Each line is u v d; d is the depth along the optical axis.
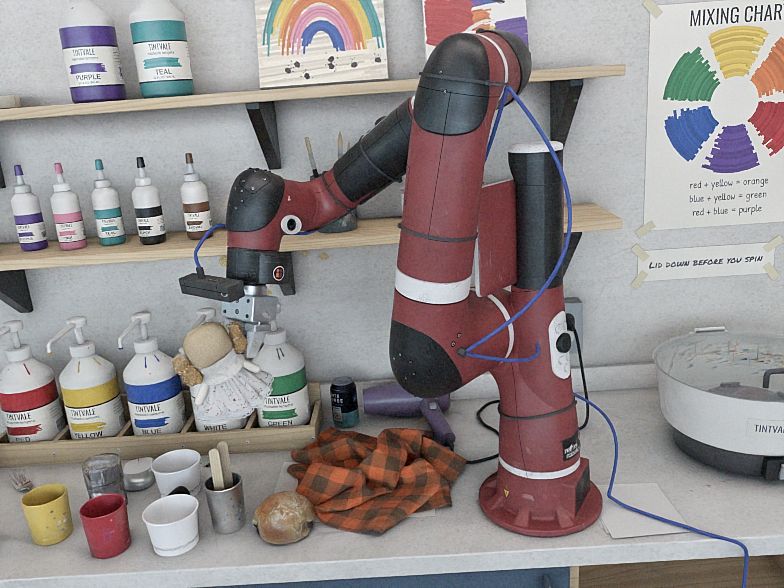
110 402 1.466
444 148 0.871
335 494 1.253
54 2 1.400
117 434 1.488
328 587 1.141
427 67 0.872
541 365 1.092
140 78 1.312
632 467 1.292
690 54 1.422
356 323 1.588
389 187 1.501
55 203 1.368
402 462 1.287
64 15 1.279
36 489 1.213
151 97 1.313
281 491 1.296
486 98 0.856
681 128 1.463
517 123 1.463
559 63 1.429
